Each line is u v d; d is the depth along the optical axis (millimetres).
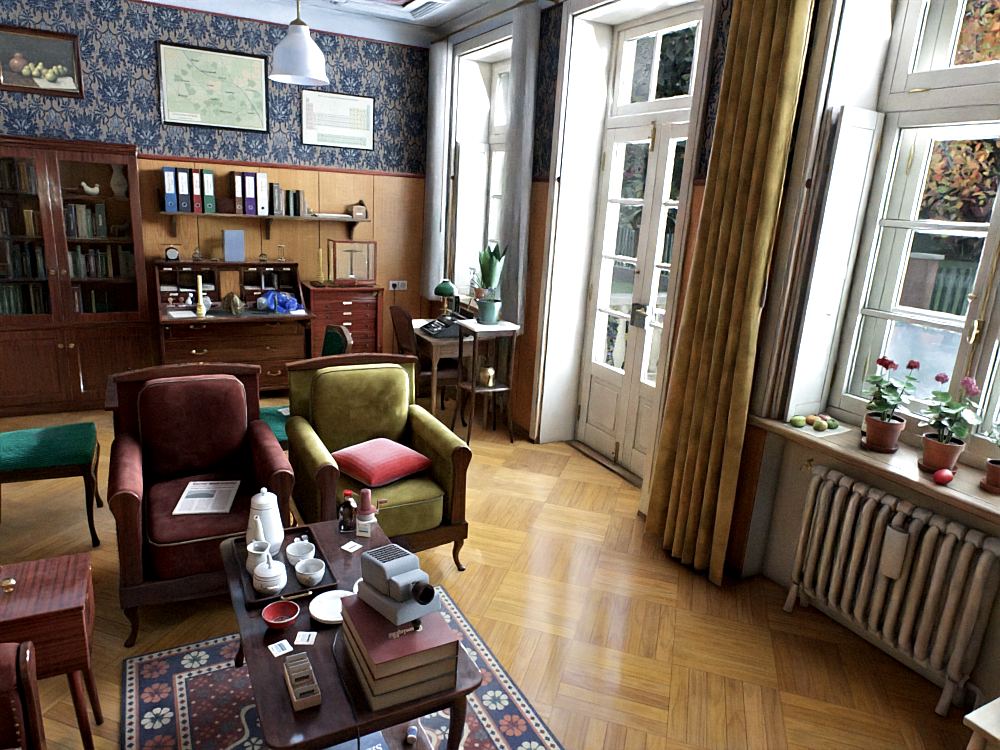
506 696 2339
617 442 4434
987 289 2416
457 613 2783
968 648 2368
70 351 4725
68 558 1956
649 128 3954
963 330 2518
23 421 4594
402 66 5667
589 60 4160
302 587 2047
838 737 2253
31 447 2975
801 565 2878
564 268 4475
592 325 4597
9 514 3361
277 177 5418
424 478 3047
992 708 1808
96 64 4692
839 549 2694
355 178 5709
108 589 2808
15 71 4494
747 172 2753
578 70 4143
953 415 2387
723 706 2361
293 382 3177
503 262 4738
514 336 4511
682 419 3185
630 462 4332
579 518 3689
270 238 5515
